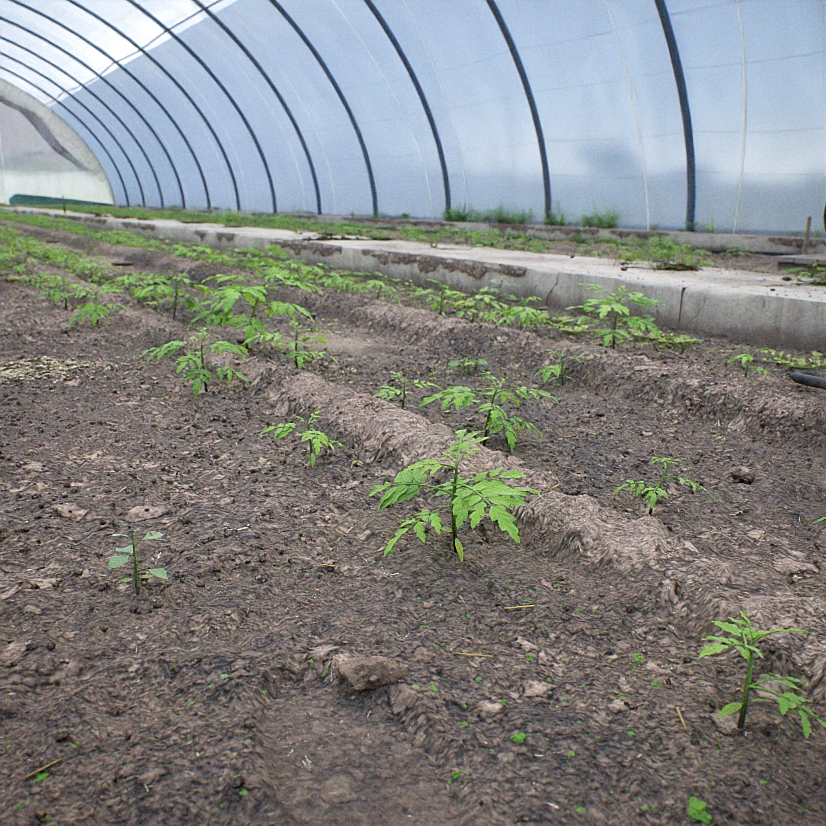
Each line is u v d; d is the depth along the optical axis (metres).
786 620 0.558
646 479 0.952
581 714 0.476
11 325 1.924
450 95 7.665
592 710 0.486
